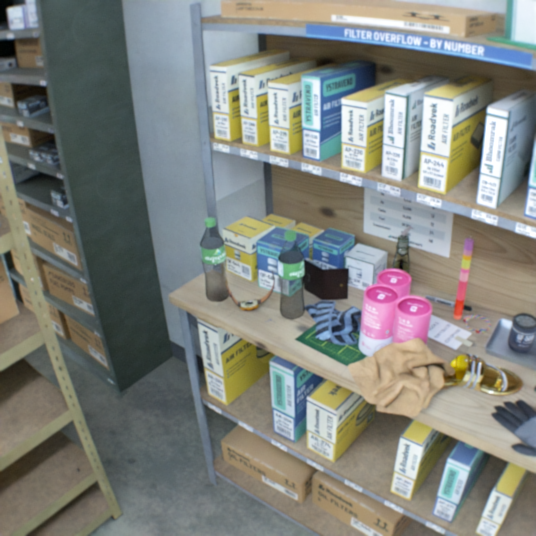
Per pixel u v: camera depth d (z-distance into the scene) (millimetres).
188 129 1978
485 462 1531
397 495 1479
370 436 1673
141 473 2168
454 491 1321
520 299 1450
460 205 1129
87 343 2637
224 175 1649
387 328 1324
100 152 2059
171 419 2428
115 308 2386
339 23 1128
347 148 1246
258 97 1355
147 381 2640
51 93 1787
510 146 1050
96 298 2281
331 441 1553
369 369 1290
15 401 1664
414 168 1243
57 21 1701
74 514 1894
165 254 2430
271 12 1221
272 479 1946
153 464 2210
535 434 1108
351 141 1231
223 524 1963
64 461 1843
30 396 1685
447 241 1520
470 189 1168
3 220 1358
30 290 1400
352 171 1263
